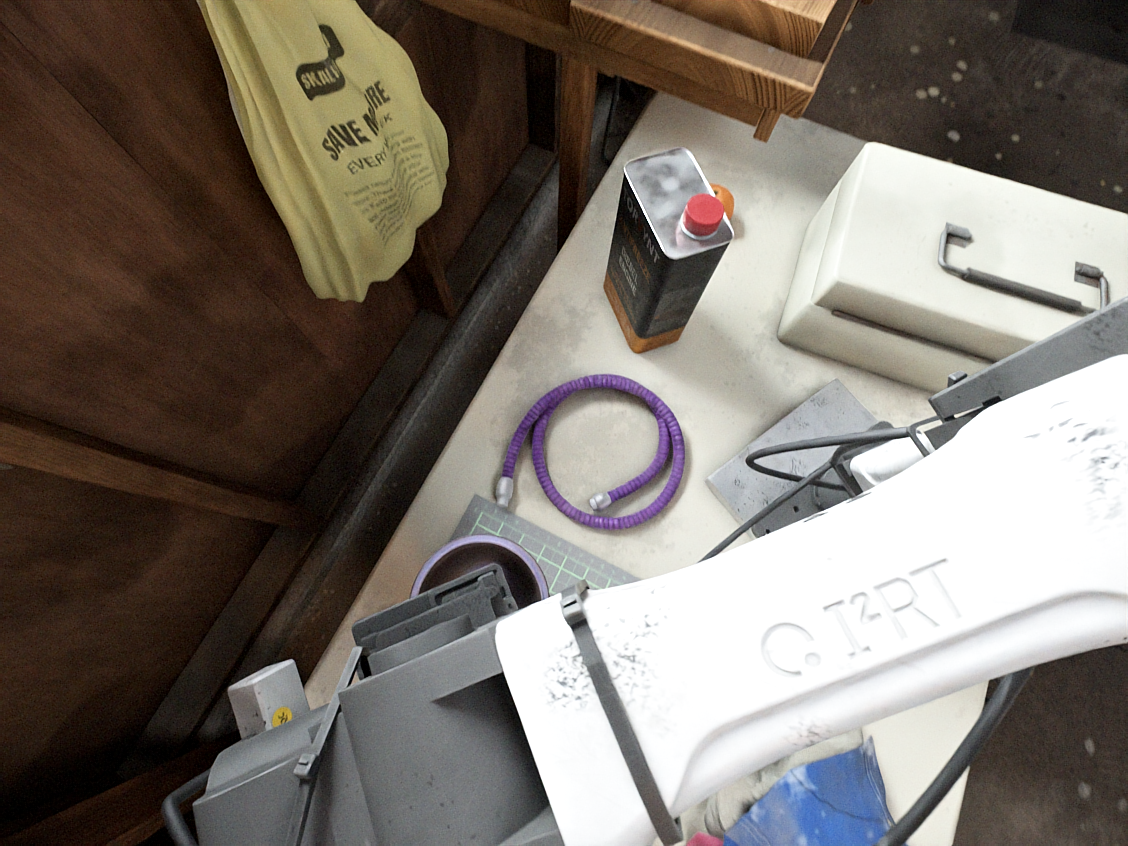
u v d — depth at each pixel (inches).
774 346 24.59
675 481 22.03
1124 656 47.40
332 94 21.44
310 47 19.85
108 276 23.81
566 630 5.55
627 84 61.78
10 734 30.13
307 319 37.97
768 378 24.09
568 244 26.27
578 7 22.65
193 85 23.51
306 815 6.87
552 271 25.80
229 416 35.03
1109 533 4.64
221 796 7.04
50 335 22.67
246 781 7.14
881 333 21.42
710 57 21.88
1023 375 6.45
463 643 5.72
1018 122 66.45
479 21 26.19
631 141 28.28
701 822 18.80
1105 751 45.08
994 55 69.97
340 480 48.06
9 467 22.02
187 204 25.73
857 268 19.65
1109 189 63.32
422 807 5.47
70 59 19.16
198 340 29.96
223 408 34.18
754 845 17.23
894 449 15.20
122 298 24.85
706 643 5.19
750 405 23.68
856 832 17.24
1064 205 20.58
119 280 24.34
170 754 41.31
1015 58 69.83
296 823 6.80
